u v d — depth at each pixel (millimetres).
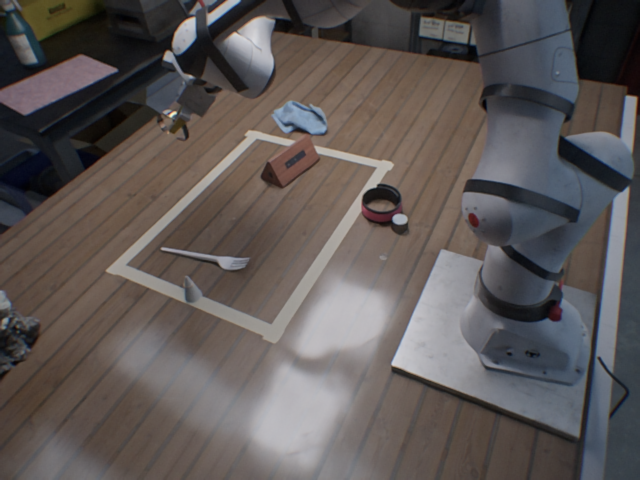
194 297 1006
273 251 1104
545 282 741
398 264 1058
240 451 791
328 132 1435
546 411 796
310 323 960
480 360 863
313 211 1193
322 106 1541
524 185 605
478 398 818
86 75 1630
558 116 598
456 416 814
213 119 1519
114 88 1584
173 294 1030
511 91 598
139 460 789
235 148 1401
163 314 994
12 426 840
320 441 796
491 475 746
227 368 899
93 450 804
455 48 2833
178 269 1080
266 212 1199
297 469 766
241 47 842
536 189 606
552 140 600
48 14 1859
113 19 1835
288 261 1080
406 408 828
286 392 859
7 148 2966
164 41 1805
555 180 612
